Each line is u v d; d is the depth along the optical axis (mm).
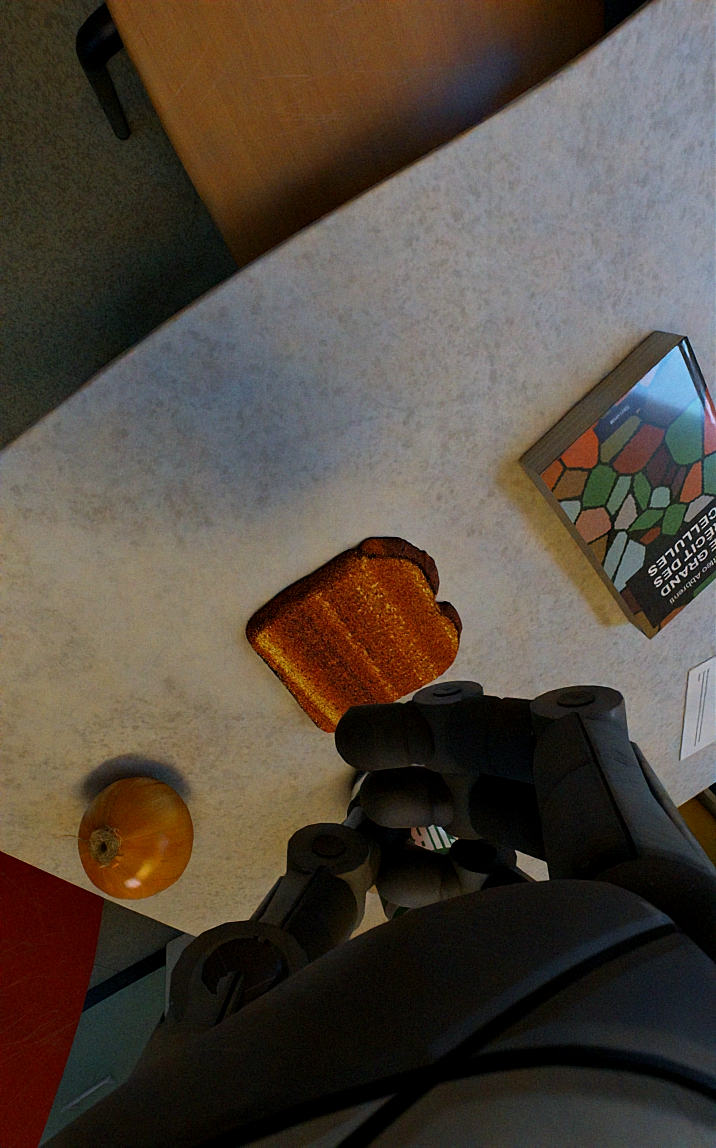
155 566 265
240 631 297
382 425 260
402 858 115
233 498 259
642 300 262
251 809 376
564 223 232
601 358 273
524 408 276
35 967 595
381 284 227
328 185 438
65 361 830
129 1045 1520
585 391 280
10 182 694
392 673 326
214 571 275
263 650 291
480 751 97
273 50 380
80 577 256
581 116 211
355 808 132
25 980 580
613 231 240
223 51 373
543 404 278
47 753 304
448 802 114
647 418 271
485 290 240
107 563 257
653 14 201
